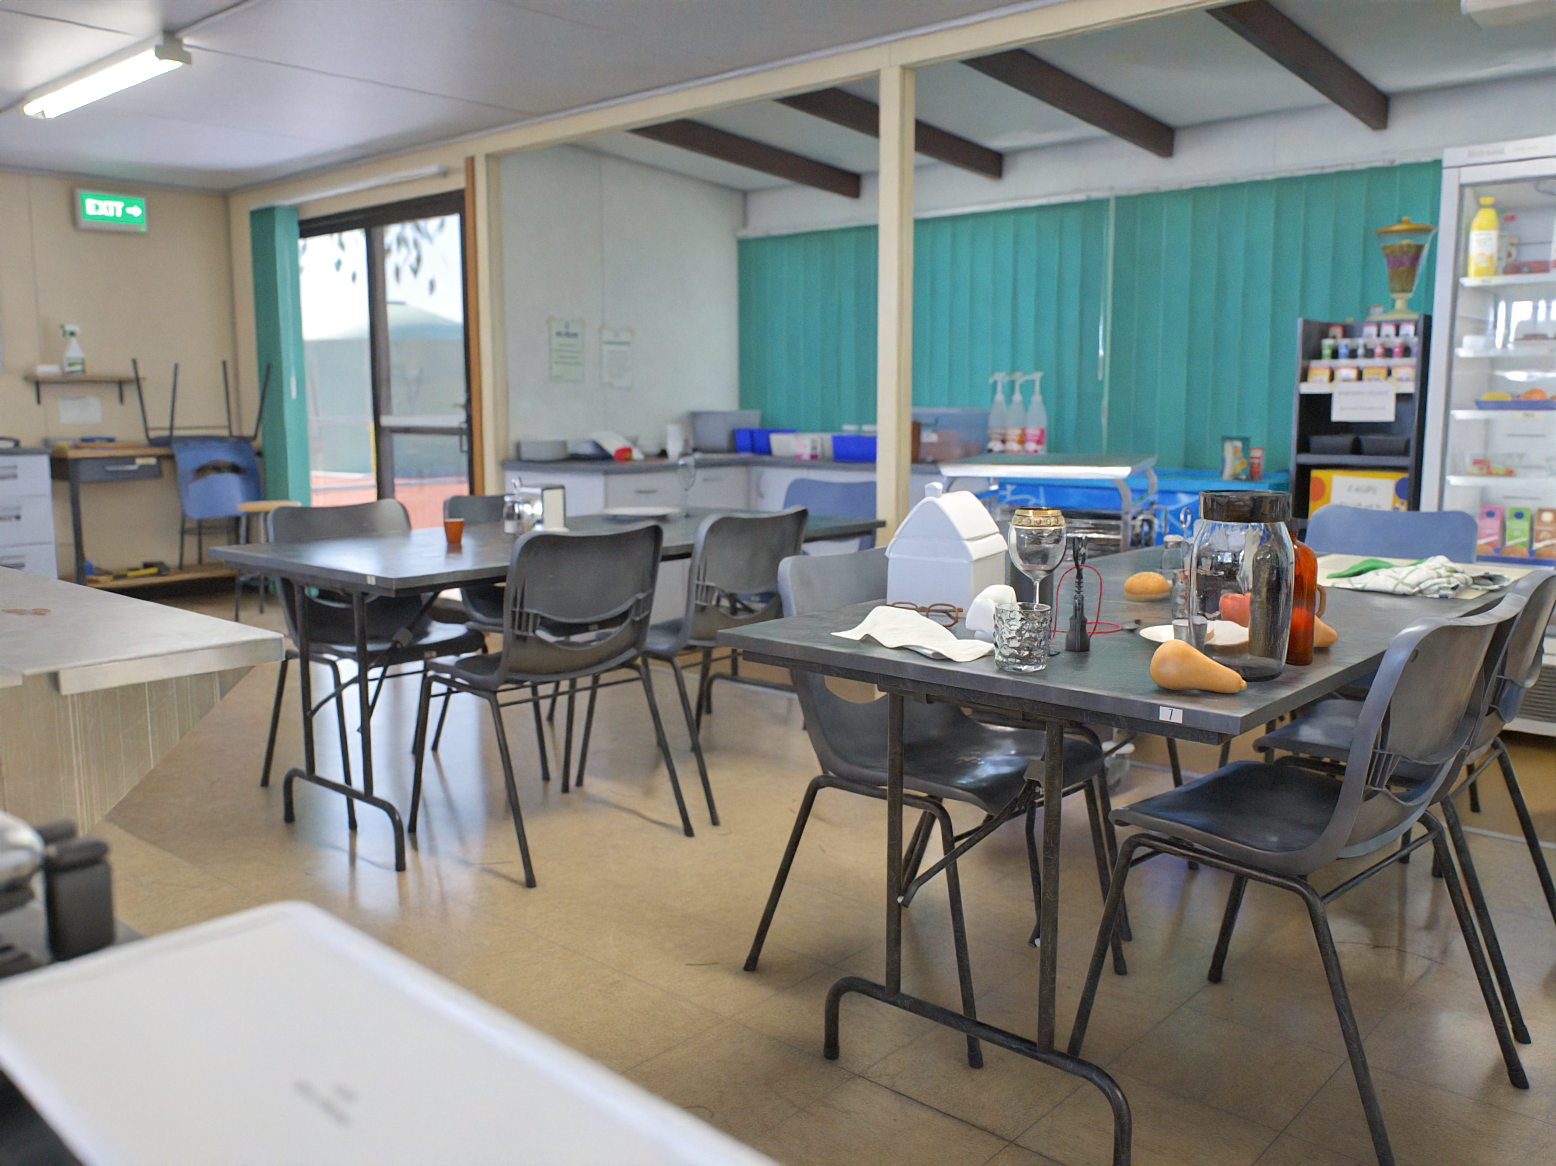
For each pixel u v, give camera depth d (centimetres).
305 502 706.4
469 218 593.3
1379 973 254.2
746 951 265.5
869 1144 196.5
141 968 64.7
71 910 73.5
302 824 345.7
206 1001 61.1
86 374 699.1
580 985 250.3
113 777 123.7
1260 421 527.4
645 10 401.9
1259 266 520.2
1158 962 259.6
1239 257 526.0
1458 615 230.6
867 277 651.6
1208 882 302.5
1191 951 264.7
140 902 291.9
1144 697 168.1
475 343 600.3
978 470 371.5
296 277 690.5
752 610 431.0
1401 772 238.5
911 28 422.3
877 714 259.6
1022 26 397.9
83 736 121.3
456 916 283.9
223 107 532.2
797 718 459.3
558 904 290.5
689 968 257.7
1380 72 460.5
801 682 243.2
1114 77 480.6
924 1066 219.5
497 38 432.8
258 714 467.0
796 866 313.8
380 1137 49.8
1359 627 218.8
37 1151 66.8
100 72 456.7
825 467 592.9
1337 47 436.7
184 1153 48.7
